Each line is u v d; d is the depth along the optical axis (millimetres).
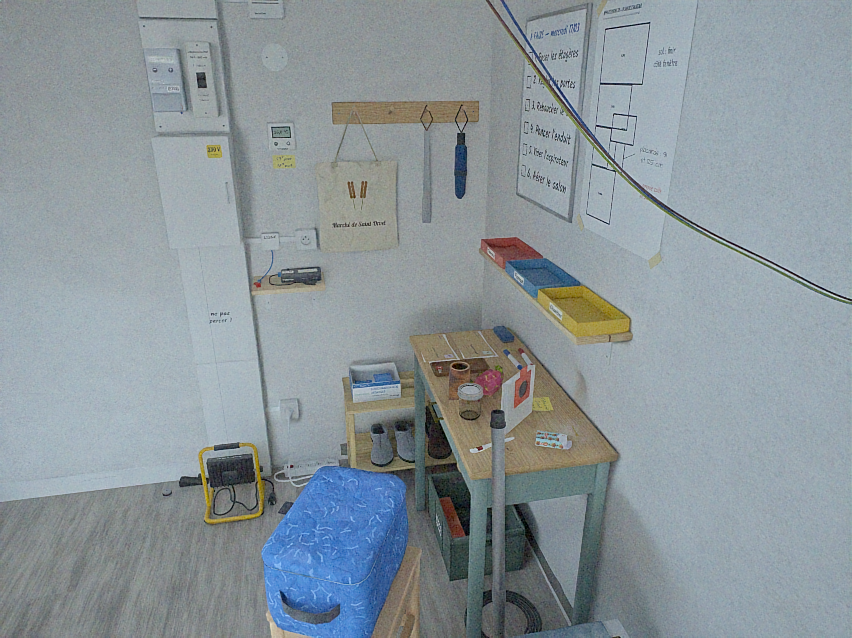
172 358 2496
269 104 2208
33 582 2163
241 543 2341
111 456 2606
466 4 2217
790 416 983
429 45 2244
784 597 1028
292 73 2185
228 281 2359
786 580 1020
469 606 1669
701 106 1139
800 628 998
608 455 1539
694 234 1189
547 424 1673
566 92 1678
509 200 2236
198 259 2303
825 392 912
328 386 2693
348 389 2563
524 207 2090
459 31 2247
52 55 2015
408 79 2274
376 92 2268
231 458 2472
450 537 2093
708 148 1129
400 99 2295
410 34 2216
